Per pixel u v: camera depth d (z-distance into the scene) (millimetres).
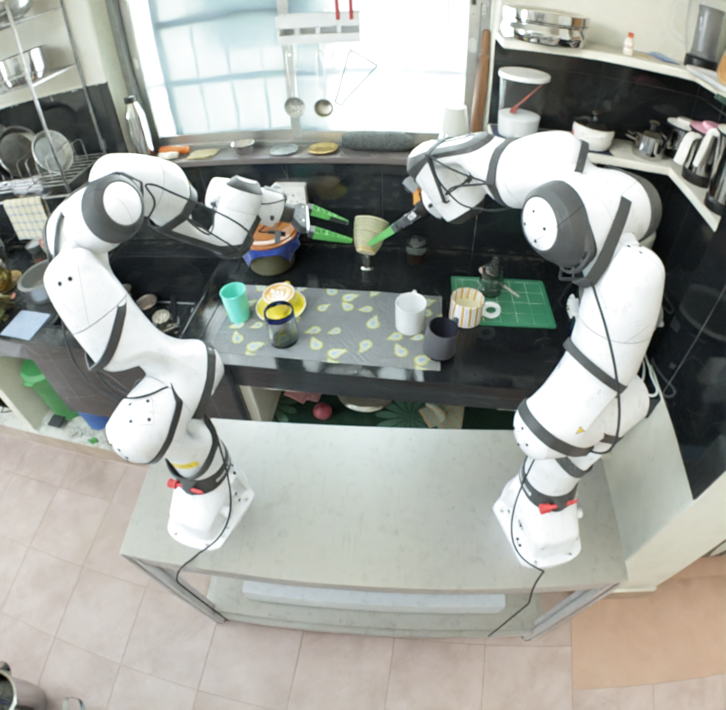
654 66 852
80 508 1724
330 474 1024
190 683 1258
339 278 1454
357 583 845
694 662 1150
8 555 1547
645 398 674
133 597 1467
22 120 1353
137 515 956
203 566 875
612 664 1213
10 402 1727
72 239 623
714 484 782
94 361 694
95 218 587
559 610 1065
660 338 1205
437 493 977
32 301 1446
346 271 1478
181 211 816
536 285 1387
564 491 794
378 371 1174
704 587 1336
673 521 916
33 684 1146
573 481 769
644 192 533
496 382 1128
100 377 671
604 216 509
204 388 769
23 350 1360
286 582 877
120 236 624
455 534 907
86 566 1543
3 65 1006
